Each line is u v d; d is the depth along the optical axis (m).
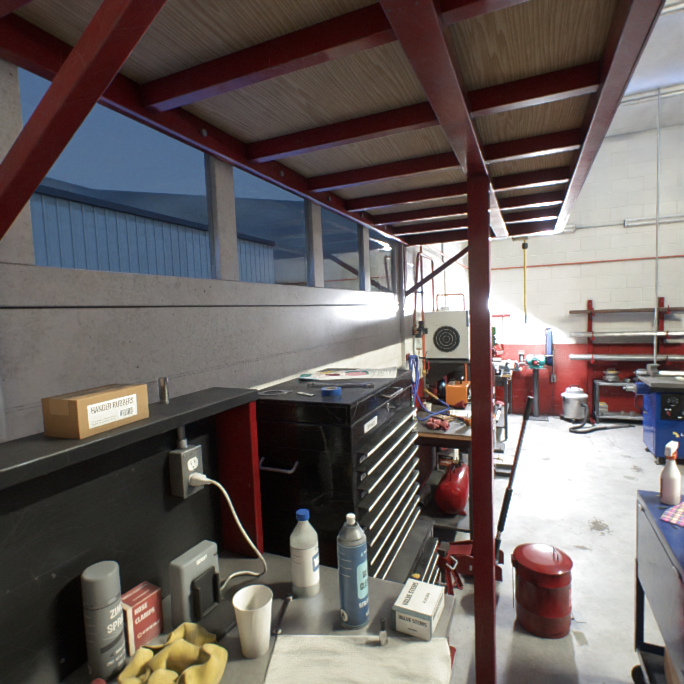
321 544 1.254
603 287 6.475
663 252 6.141
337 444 1.206
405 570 1.479
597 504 3.836
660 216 6.055
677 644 1.434
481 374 1.713
